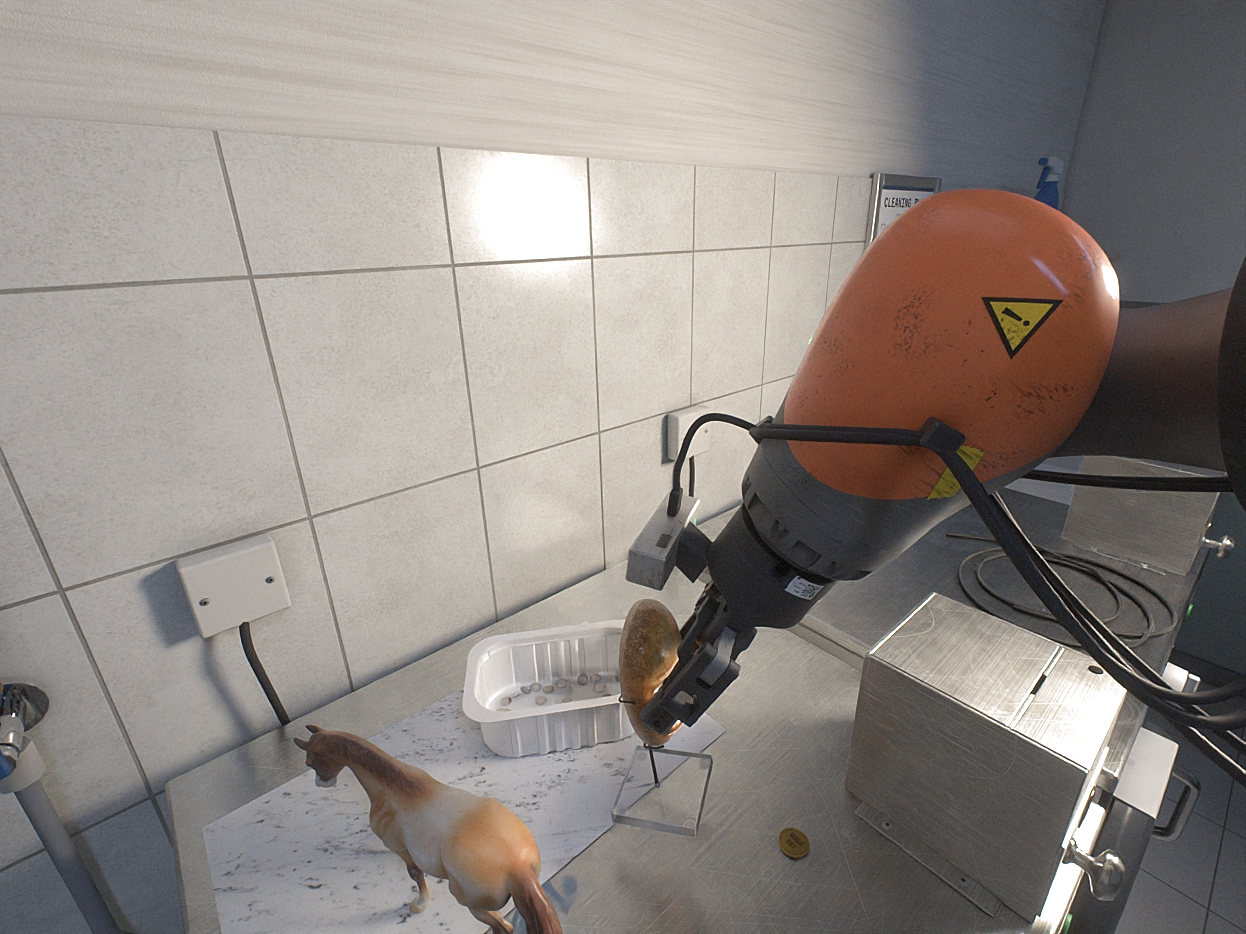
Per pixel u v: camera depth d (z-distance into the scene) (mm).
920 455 264
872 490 283
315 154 545
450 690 645
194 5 471
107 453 502
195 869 468
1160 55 1753
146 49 460
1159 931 1336
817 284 1150
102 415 493
